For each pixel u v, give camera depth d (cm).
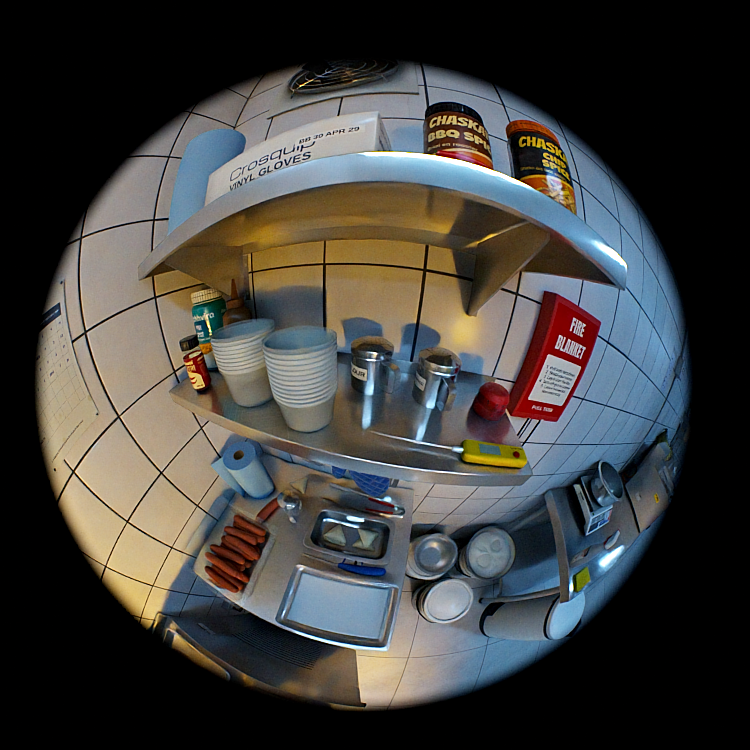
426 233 26.4
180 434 35.5
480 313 32.1
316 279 35.6
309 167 7.4
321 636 16.8
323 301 38.2
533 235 9.7
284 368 19.4
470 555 67.1
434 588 56.9
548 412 33.6
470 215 14.7
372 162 6.8
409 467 21.9
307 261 33.7
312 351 19.6
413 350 39.9
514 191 5.4
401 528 53.1
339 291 36.3
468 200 11.2
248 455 51.4
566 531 32.8
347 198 15.4
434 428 27.9
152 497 21.7
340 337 41.7
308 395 21.8
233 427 26.8
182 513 30.7
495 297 29.5
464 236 24.2
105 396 12.5
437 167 6.2
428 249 28.3
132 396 20.3
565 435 40.3
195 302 29.5
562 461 46.2
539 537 72.1
